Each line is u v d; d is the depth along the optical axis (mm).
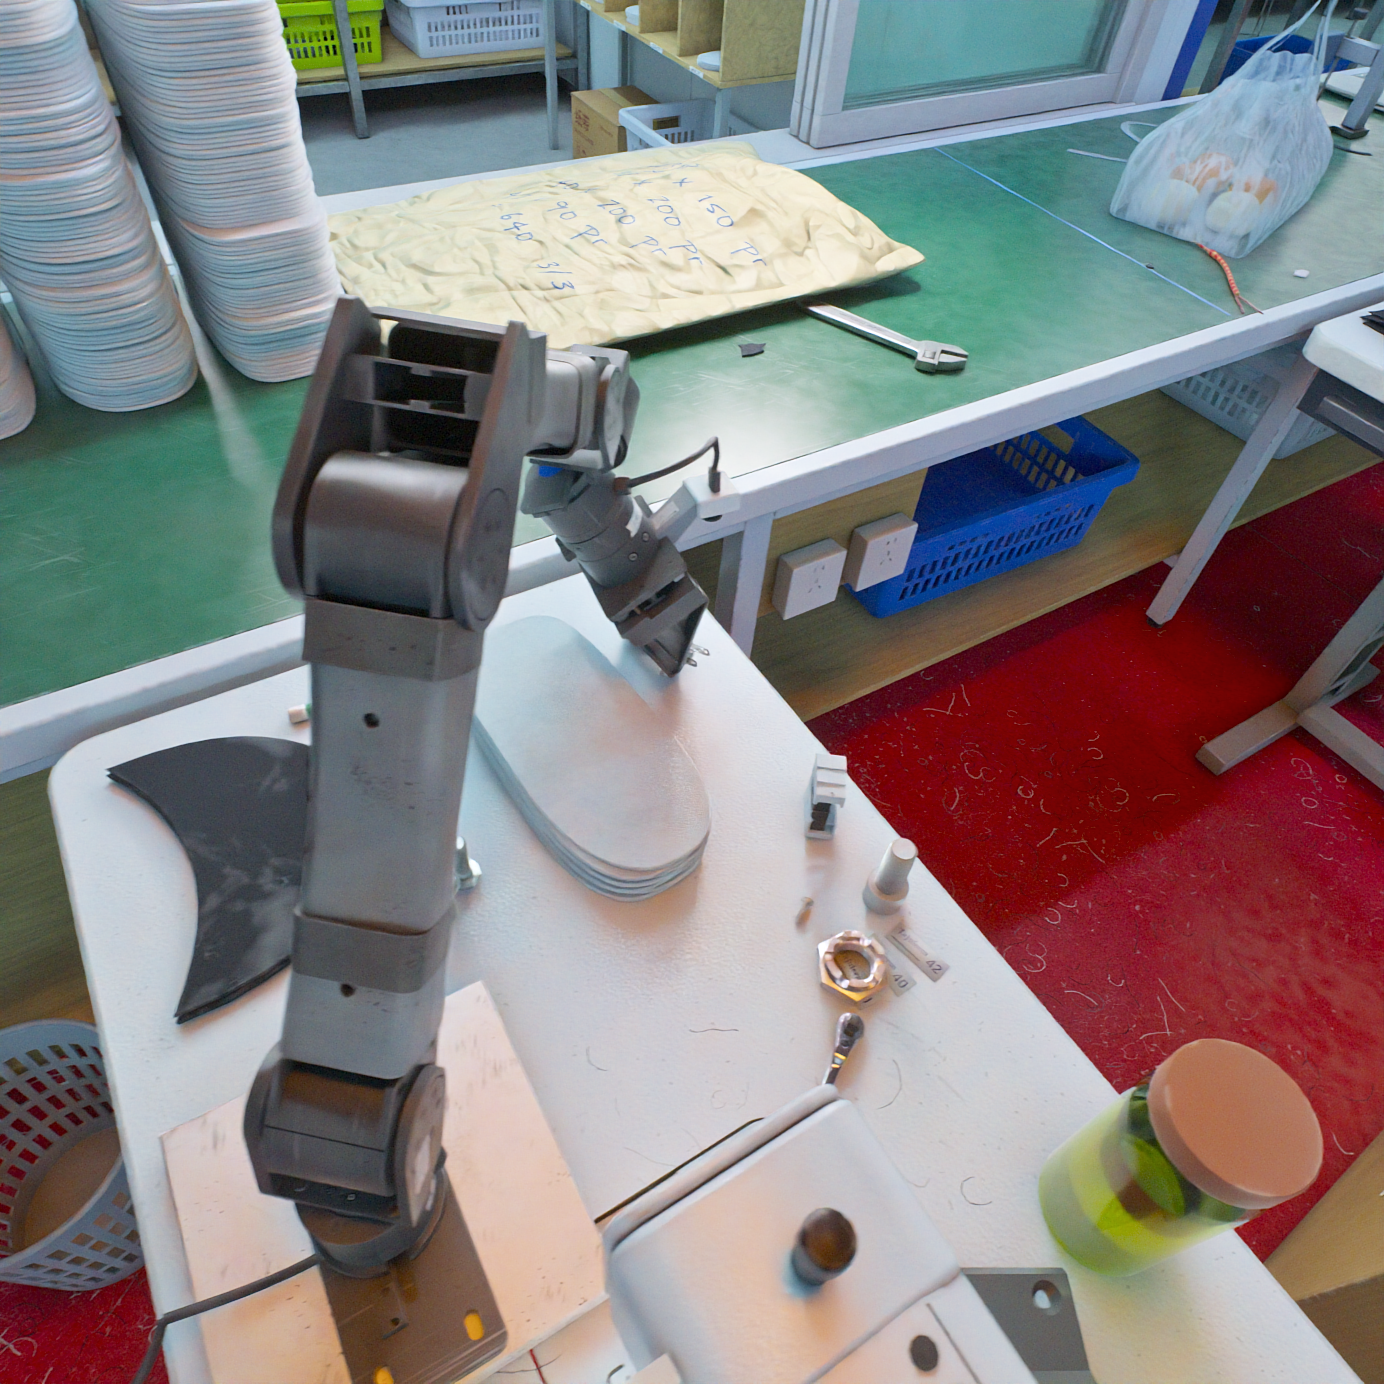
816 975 643
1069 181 1624
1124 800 1724
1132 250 1451
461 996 597
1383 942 1565
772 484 993
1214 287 1384
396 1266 493
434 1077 435
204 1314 479
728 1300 309
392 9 3641
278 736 744
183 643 789
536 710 734
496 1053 575
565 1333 499
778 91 2912
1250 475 1732
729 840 709
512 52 3700
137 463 943
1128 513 1983
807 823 703
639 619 714
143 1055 578
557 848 679
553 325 1099
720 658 833
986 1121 586
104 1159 1221
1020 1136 582
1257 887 1620
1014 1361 310
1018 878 1600
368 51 3573
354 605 375
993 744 1792
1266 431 1679
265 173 922
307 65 3400
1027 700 1874
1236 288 1370
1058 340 1244
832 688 1597
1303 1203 1287
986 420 1117
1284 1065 1414
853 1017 599
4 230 853
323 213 991
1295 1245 1188
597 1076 588
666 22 2849
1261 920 1577
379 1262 481
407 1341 469
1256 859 1658
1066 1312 501
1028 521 1720
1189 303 1343
